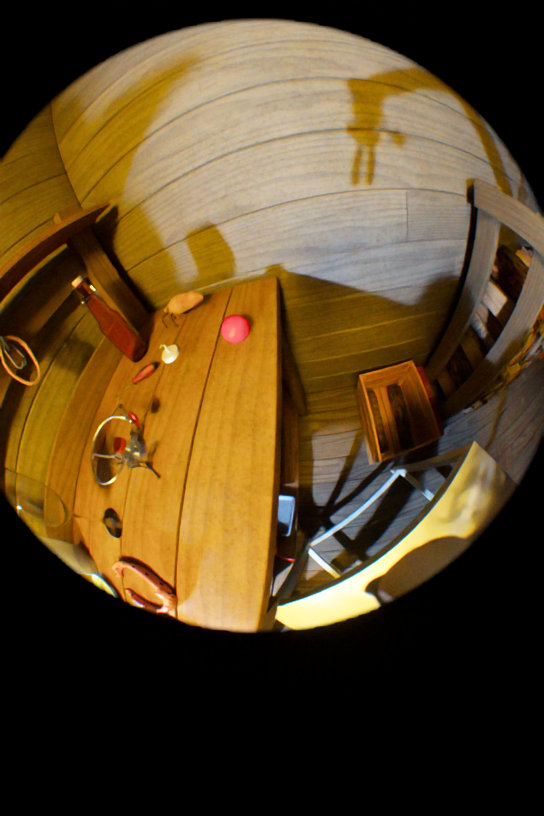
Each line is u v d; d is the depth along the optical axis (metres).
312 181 0.355
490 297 0.280
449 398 0.518
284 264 0.533
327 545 0.413
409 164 0.251
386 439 0.684
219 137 0.283
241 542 0.119
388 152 0.249
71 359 0.344
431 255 0.421
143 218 0.430
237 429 0.243
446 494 0.113
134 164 0.306
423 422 0.595
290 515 0.534
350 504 0.556
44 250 0.208
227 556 0.103
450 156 0.162
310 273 0.542
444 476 0.390
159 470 0.216
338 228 0.433
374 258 0.477
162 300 0.662
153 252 0.513
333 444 0.828
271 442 0.216
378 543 0.309
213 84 0.162
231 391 0.294
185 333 0.457
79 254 0.344
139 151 0.280
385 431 0.748
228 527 0.138
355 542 0.372
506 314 0.204
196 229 0.464
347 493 0.605
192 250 0.511
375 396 0.863
